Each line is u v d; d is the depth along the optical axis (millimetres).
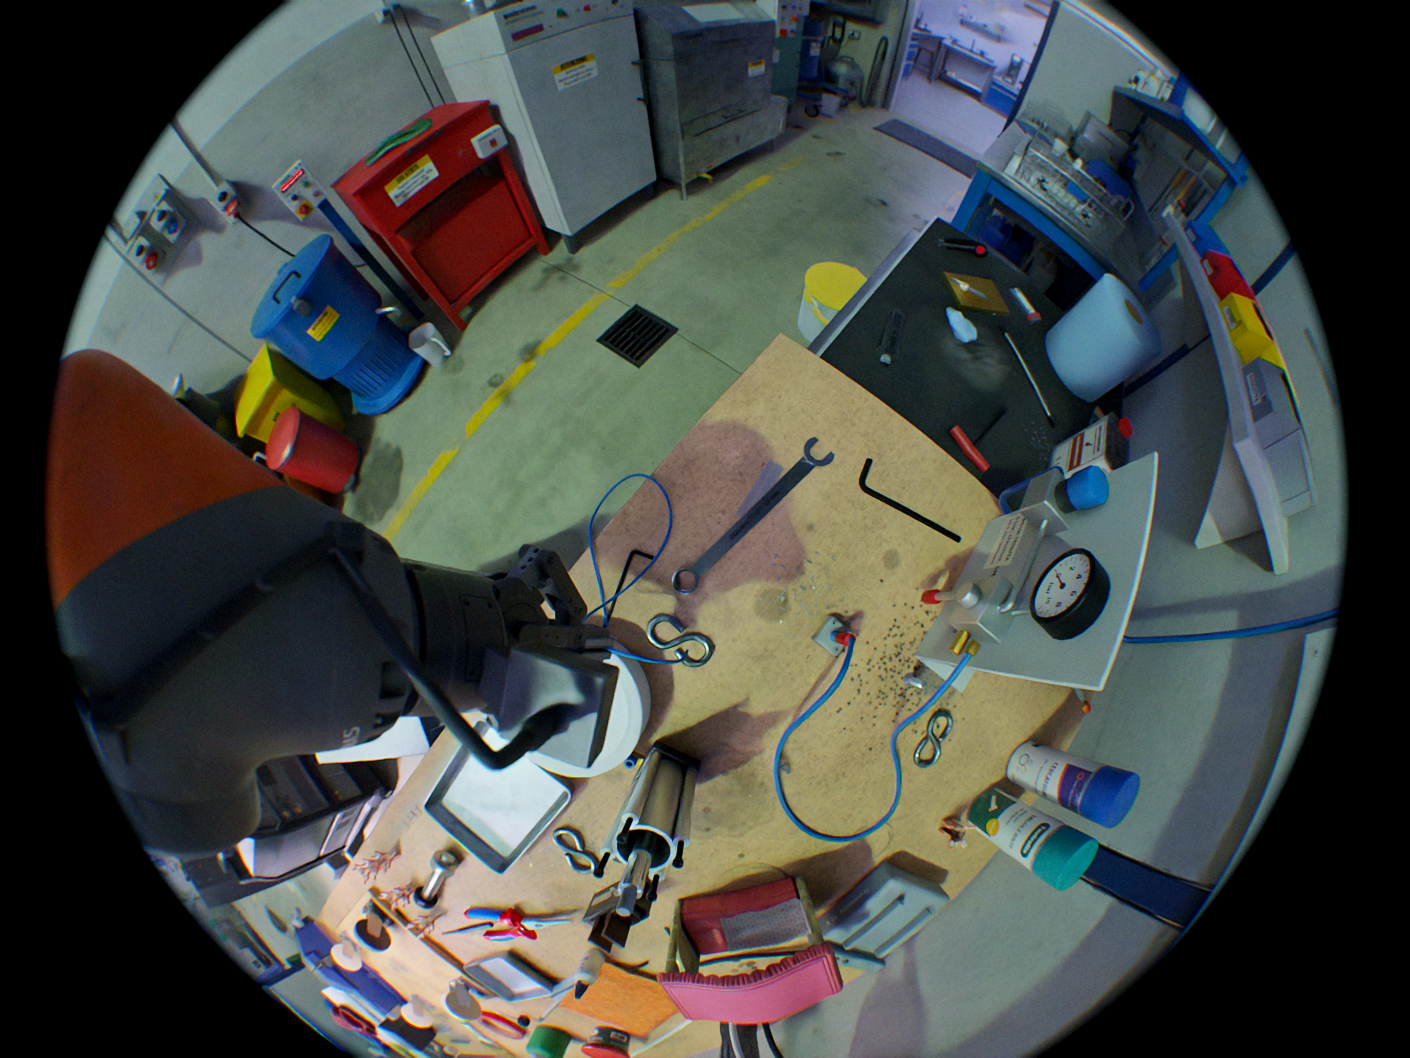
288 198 608
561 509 1374
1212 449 263
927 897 267
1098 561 196
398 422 1512
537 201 1410
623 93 1062
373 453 1482
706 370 1484
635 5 736
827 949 189
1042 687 370
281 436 1028
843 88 1986
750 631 415
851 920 270
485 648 156
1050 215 611
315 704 75
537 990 255
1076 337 529
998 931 181
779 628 415
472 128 880
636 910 286
